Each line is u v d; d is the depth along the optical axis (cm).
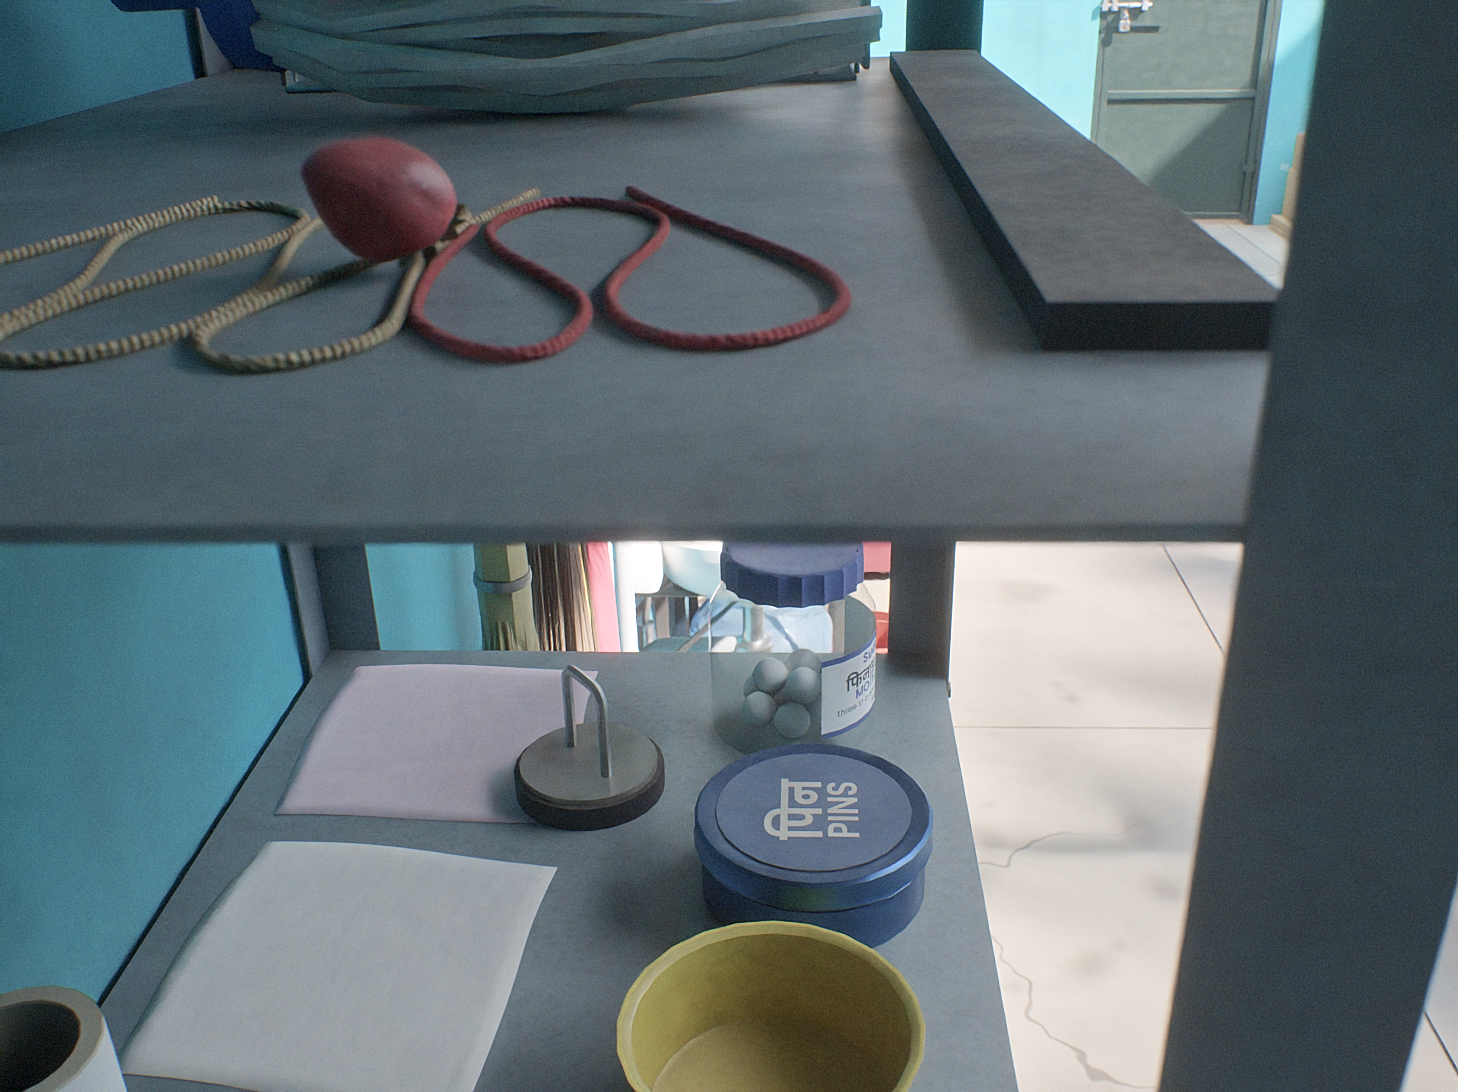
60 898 50.6
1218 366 19.3
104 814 53.8
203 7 43.4
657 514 14.9
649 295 23.6
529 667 75.6
